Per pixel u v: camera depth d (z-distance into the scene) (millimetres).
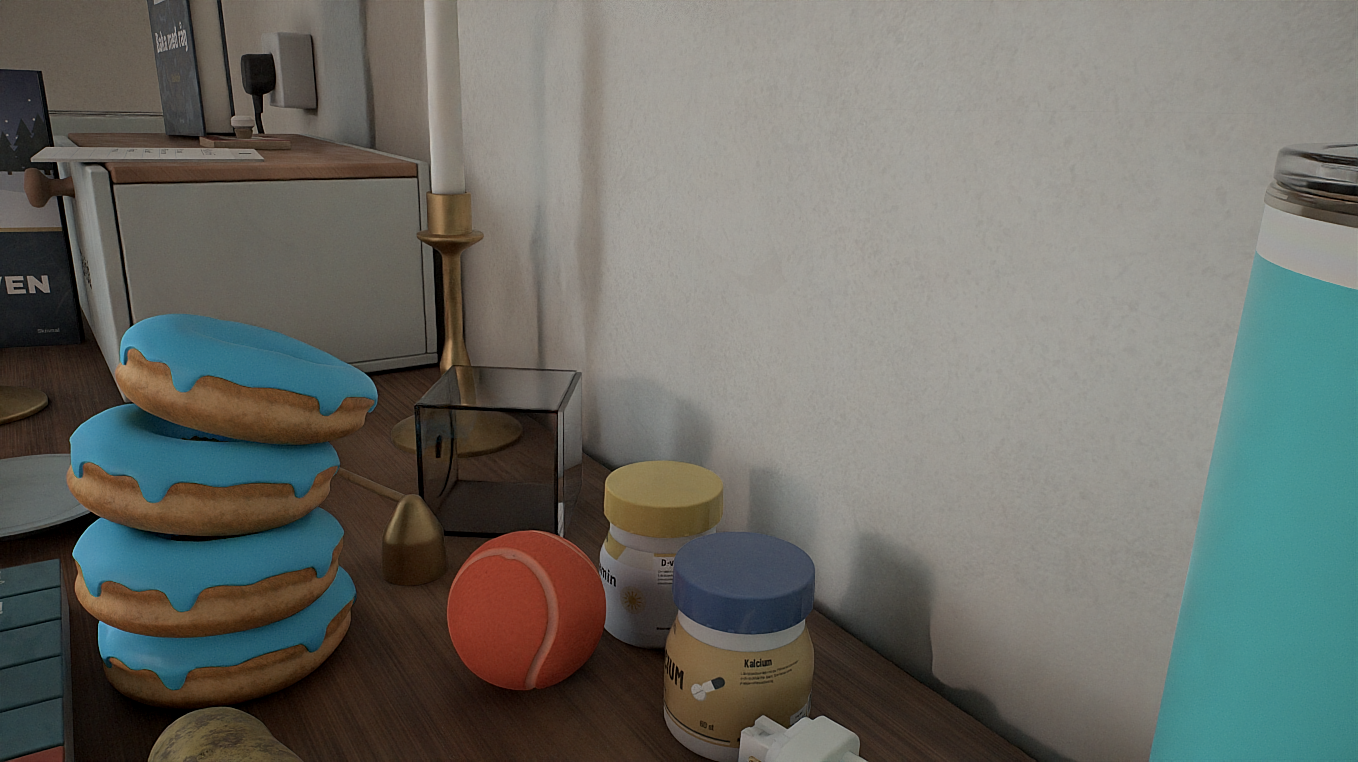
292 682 397
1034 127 354
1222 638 140
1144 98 319
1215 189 304
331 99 1113
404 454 654
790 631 360
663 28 542
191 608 355
